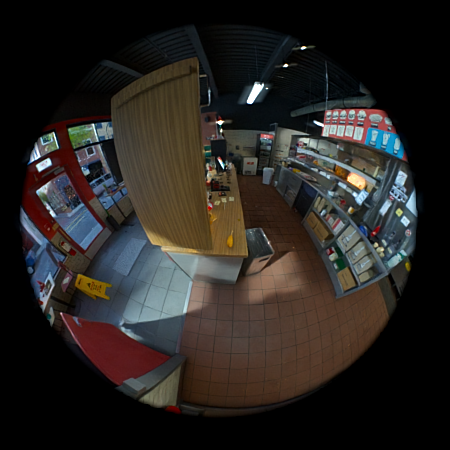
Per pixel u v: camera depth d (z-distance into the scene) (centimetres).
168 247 70.3
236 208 102.6
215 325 85.9
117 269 132.5
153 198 45.5
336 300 72.9
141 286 117.6
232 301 107.1
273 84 159.4
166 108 23.7
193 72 15.3
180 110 24.5
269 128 339.4
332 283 93.7
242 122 339.9
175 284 125.0
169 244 63.6
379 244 37.1
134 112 22.8
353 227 79.4
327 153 337.7
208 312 97.9
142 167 37.0
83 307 58.9
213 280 116.8
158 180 40.2
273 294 107.0
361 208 72.5
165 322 84.8
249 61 78.6
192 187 41.1
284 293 104.9
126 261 147.6
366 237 51.9
